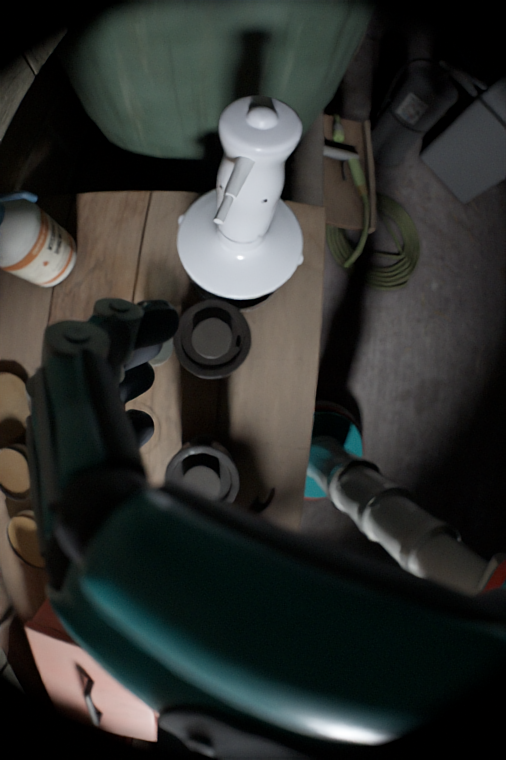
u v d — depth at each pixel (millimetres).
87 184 707
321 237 520
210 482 382
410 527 547
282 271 391
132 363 72
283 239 386
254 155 179
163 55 274
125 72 303
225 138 174
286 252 388
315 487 1273
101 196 489
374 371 1442
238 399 513
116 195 491
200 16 213
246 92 370
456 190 1424
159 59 281
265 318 514
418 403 1464
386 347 1445
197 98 369
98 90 352
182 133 460
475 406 1496
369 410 1443
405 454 1463
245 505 516
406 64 847
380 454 1451
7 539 447
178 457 386
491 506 1525
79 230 487
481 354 1495
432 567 441
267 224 310
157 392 503
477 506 1514
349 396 1434
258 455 517
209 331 380
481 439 1504
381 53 1438
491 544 1537
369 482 775
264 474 518
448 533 501
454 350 1478
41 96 429
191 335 389
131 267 496
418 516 566
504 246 1509
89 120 677
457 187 1401
